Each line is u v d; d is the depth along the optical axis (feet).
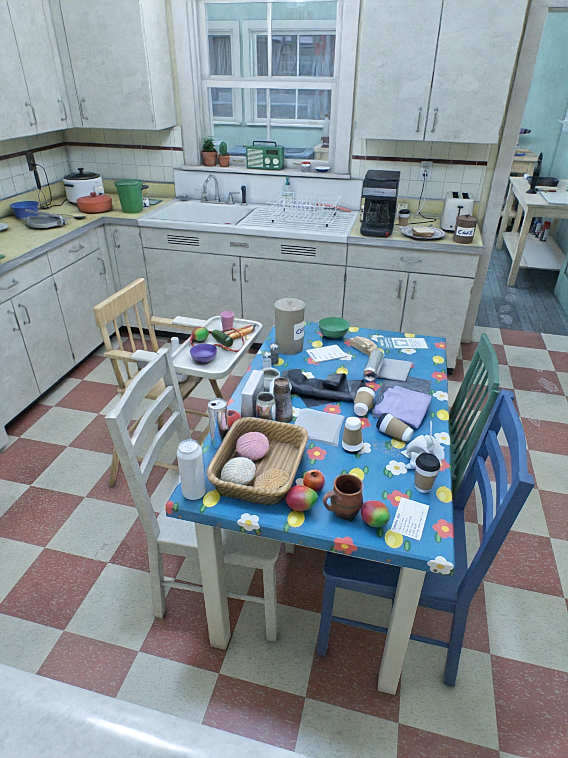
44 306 9.454
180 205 11.833
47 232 9.730
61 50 10.091
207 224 10.262
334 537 4.172
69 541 7.185
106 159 12.154
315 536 4.196
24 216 10.517
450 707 5.374
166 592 6.509
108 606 6.339
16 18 8.999
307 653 5.853
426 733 5.165
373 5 8.462
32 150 11.201
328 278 10.264
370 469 4.866
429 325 10.250
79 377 10.863
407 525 4.282
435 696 5.466
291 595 6.483
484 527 4.607
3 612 6.262
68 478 8.259
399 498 4.546
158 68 10.253
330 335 6.994
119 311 7.011
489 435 5.091
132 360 6.769
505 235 17.616
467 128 9.050
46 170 11.705
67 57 10.132
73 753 0.335
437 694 5.483
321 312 10.704
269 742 5.089
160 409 5.569
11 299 8.635
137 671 5.670
